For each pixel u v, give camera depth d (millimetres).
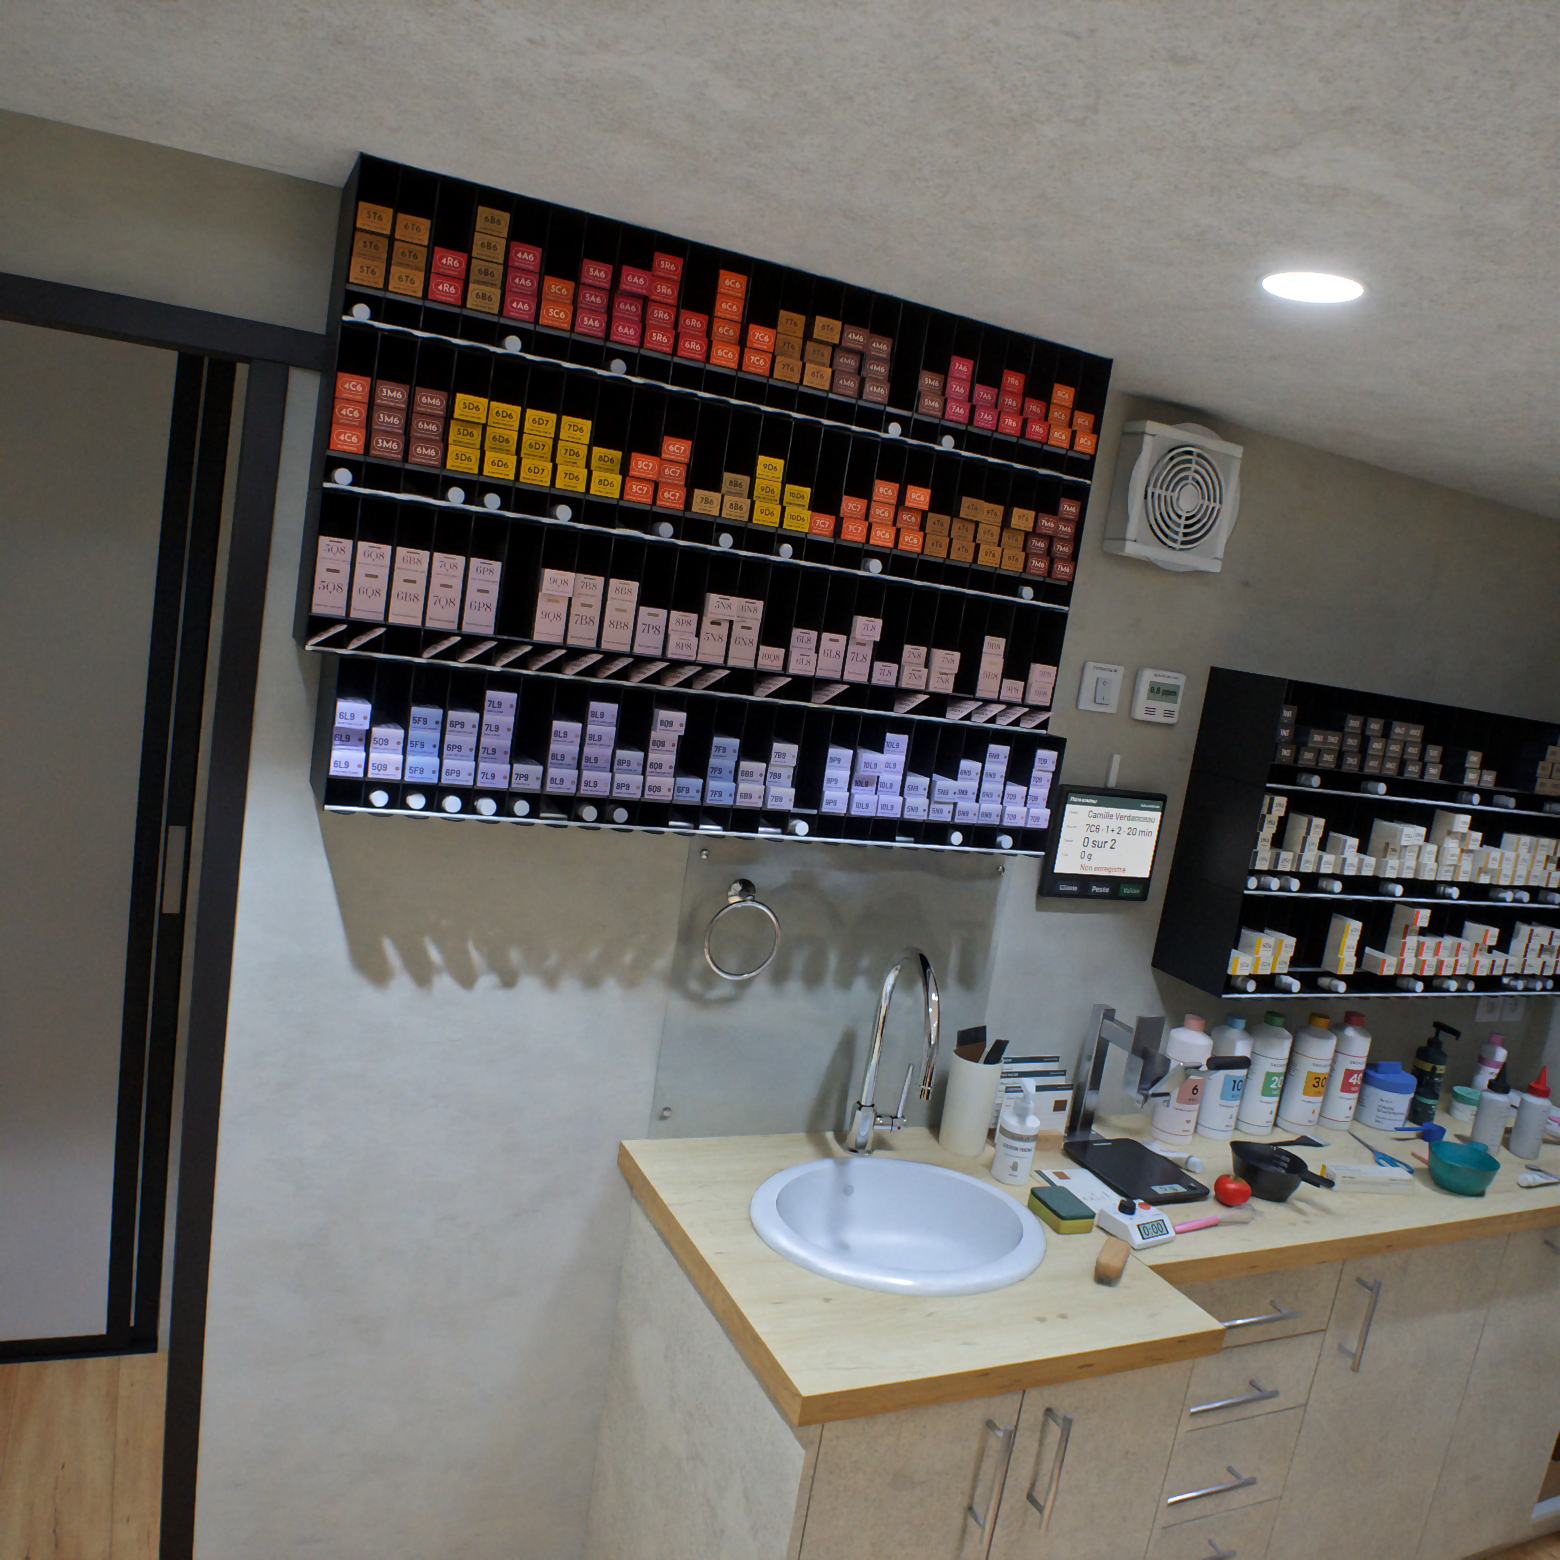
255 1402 1831
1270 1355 2045
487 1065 1882
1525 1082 2947
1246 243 1268
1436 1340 2242
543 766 1655
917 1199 2021
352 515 1544
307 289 1578
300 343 1575
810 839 1821
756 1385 1584
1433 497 2475
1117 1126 2376
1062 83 968
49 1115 2491
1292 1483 2147
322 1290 1841
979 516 1830
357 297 1509
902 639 1838
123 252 1484
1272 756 2179
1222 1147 2345
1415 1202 2210
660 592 1715
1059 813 2197
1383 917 2459
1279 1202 2132
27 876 2393
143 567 2377
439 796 1631
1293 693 2278
